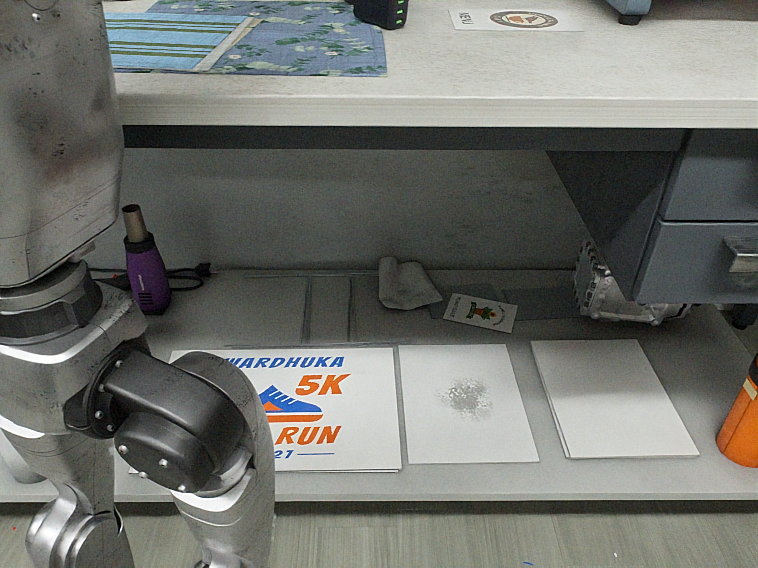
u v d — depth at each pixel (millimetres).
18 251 409
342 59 646
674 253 708
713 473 1085
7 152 360
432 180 1527
